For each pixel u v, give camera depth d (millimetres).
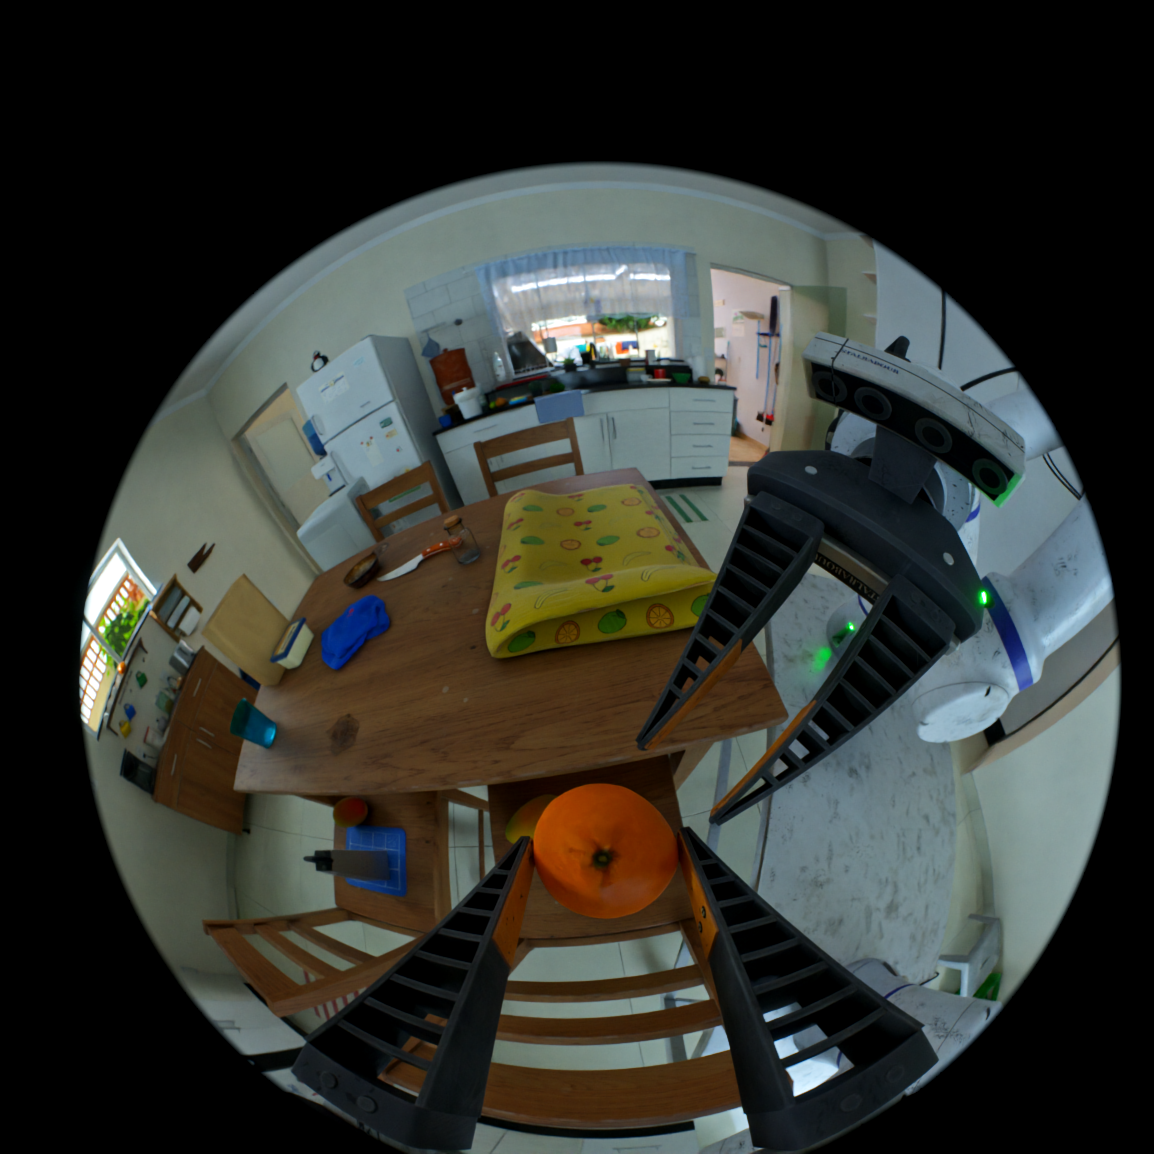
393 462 1351
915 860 267
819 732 425
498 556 513
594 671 387
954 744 812
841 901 279
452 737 361
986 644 149
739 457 2530
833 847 327
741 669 362
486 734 358
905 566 74
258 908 685
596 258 629
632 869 87
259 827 996
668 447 1767
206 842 634
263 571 1605
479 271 583
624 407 1484
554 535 529
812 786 384
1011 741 493
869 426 79
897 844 294
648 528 525
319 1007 423
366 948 705
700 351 1362
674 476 1980
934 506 64
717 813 92
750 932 57
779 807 379
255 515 1356
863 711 79
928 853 262
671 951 707
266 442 1117
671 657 384
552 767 328
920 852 270
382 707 402
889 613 83
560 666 397
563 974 694
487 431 1479
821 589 588
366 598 549
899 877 263
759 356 1799
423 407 1359
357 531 1178
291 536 1904
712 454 1820
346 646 455
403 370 1001
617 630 392
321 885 848
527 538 494
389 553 682
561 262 637
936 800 304
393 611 526
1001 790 446
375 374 804
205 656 829
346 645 455
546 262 627
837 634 489
